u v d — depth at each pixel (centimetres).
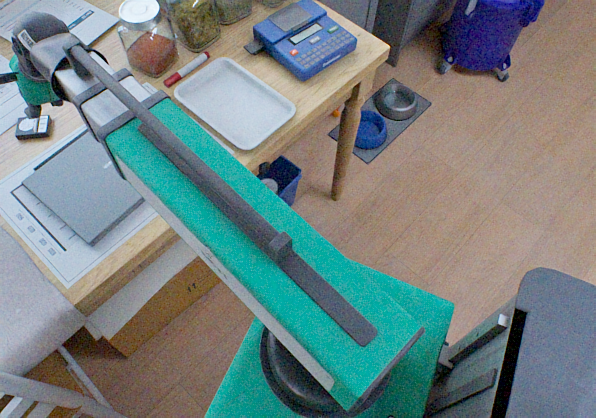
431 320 61.1
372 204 184.8
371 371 42.8
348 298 46.2
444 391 58.0
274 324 48.2
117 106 58.8
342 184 174.5
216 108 109.9
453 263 173.1
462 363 55.1
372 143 195.4
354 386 42.2
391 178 191.1
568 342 42.9
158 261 140.5
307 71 111.9
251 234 49.1
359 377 42.5
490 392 42.4
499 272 171.7
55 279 88.6
